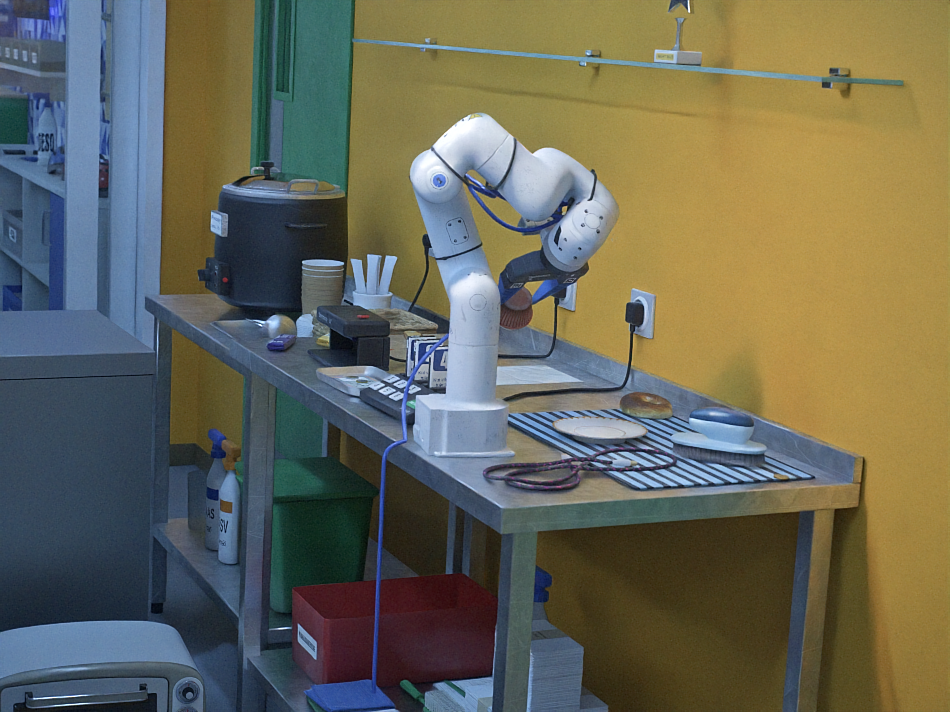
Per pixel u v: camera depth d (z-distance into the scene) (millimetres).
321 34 5059
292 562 4018
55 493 4124
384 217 4622
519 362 3646
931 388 2640
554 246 2842
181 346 6242
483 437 2827
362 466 4816
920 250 2654
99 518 4179
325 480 4114
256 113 5550
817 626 2836
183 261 6188
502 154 2768
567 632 3736
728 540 3158
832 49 2840
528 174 2778
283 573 4021
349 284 4802
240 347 3676
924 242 2645
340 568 4071
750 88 3056
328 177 5037
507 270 2925
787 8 2950
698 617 3257
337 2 4933
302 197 4347
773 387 3017
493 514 2566
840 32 2820
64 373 4079
